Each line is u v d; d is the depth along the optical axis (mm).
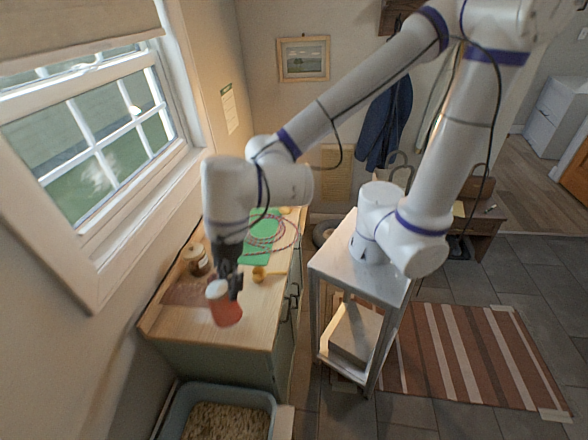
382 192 979
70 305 709
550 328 1769
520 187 2959
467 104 592
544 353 1650
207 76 1387
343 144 2142
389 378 1598
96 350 795
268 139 687
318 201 2545
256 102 2049
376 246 1046
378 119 1824
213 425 1106
